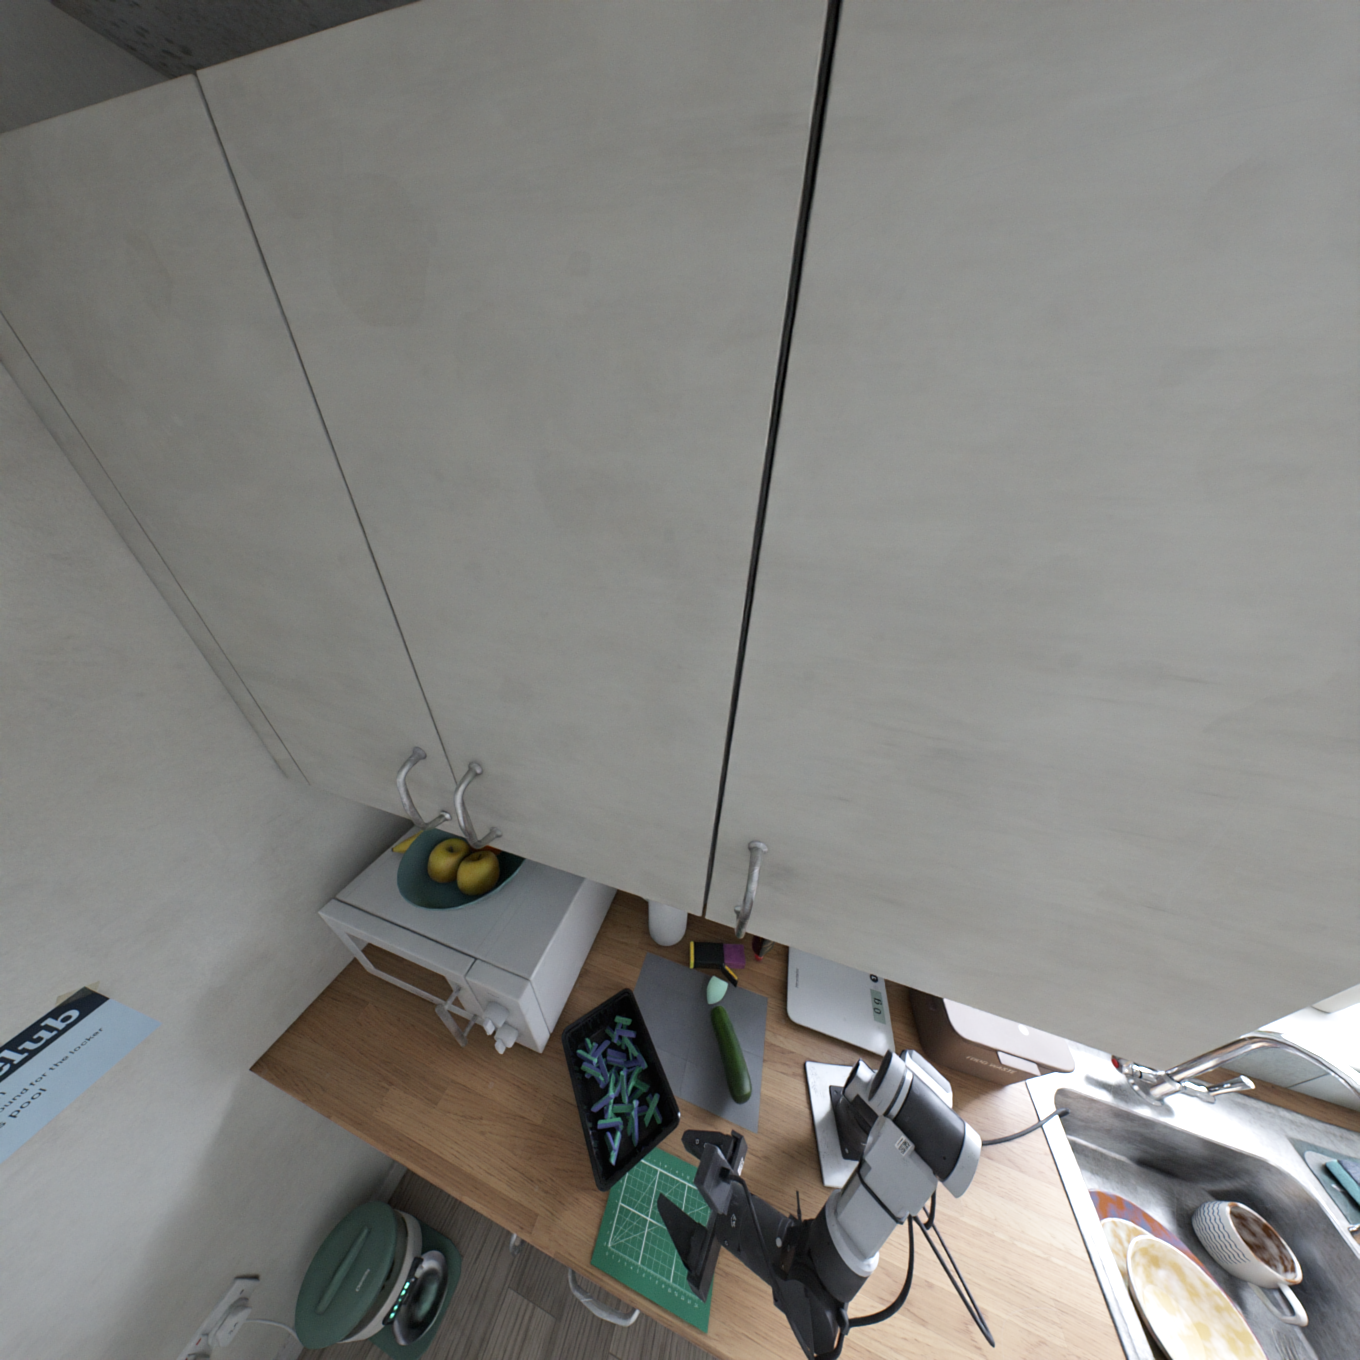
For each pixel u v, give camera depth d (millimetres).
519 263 215
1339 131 130
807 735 311
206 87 218
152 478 394
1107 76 137
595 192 191
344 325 260
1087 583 210
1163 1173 746
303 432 312
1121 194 148
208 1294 708
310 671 484
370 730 512
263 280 262
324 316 261
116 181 258
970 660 247
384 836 886
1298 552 180
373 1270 843
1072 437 184
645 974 862
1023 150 150
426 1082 698
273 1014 727
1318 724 210
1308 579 184
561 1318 958
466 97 189
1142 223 150
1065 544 204
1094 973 344
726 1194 492
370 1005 793
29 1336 510
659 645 311
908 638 251
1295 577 185
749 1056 748
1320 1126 695
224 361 302
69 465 423
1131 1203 701
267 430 322
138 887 530
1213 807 246
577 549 291
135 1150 576
